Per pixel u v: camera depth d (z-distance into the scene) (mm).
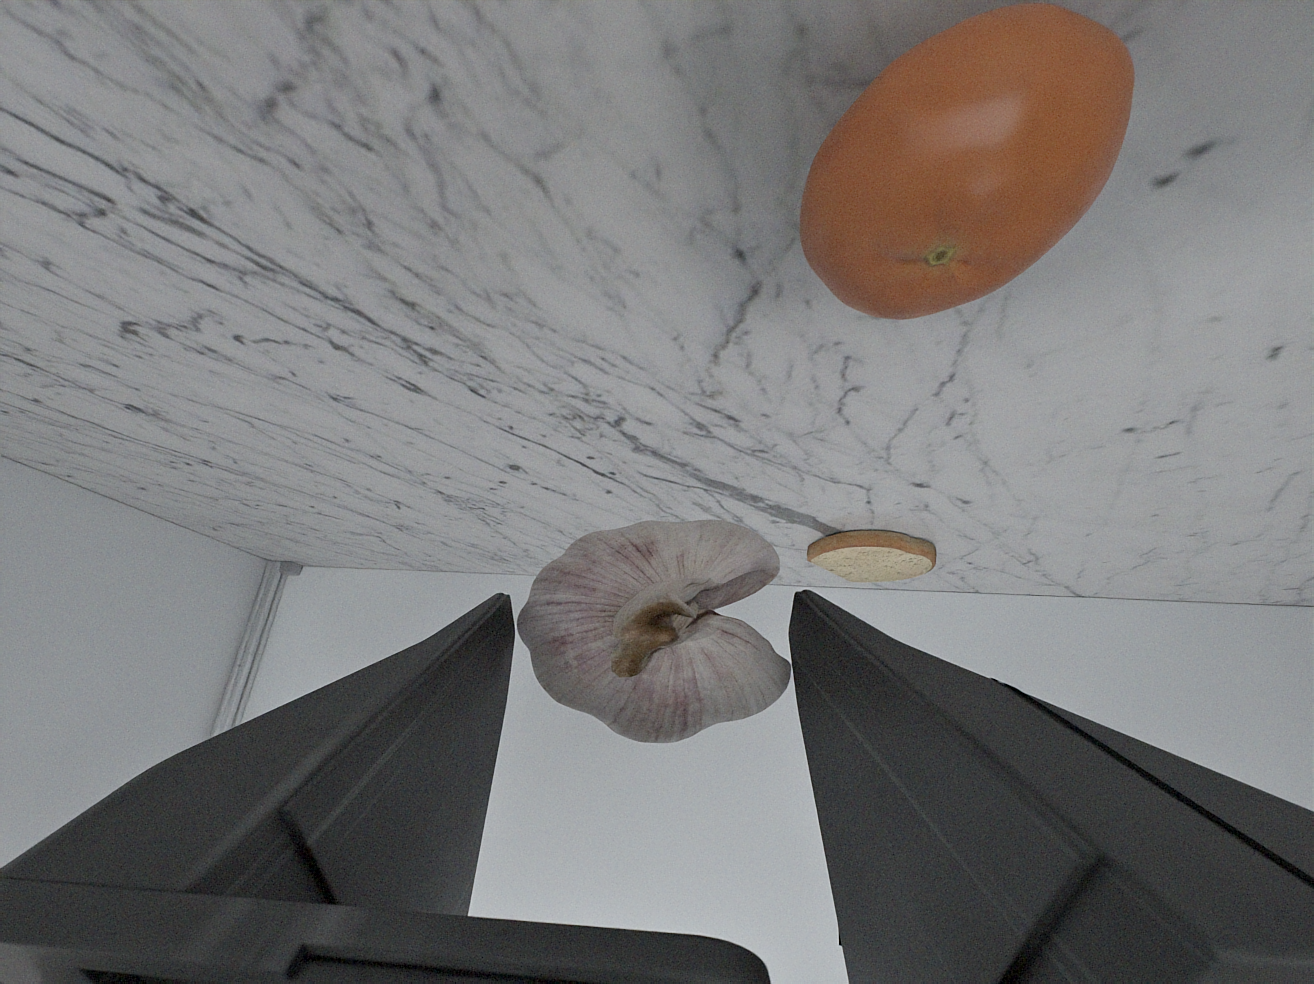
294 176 168
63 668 497
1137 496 294
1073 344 197
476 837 92
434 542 534
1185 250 158
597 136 146
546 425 294
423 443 332
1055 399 226
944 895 55
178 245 201
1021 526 346
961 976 52
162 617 578
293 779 50
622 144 148
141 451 397
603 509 400
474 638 88
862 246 127
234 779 51
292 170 166
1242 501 286
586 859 514
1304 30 110
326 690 68
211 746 57
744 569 93
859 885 74
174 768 53
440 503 428
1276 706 411
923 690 60
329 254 197
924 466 290
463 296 209
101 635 524
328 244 192
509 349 236
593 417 281
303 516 502
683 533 97
